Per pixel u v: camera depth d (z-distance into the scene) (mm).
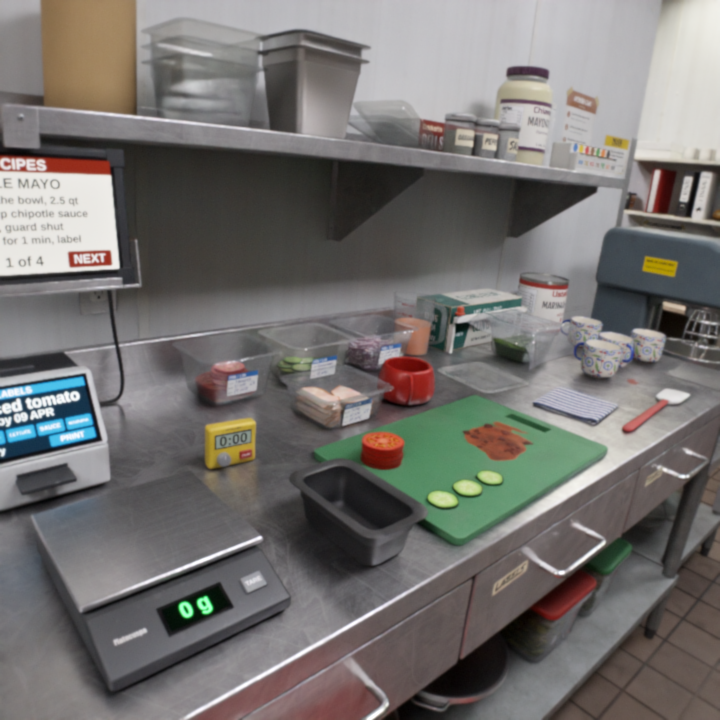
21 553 660
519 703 1283
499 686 1199
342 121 1083
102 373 1099
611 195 2311
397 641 676
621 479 1033
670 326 4025
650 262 1953
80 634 540
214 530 645
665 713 1558
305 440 1006
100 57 823
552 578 951
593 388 1389
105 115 733
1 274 686
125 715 477
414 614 686
